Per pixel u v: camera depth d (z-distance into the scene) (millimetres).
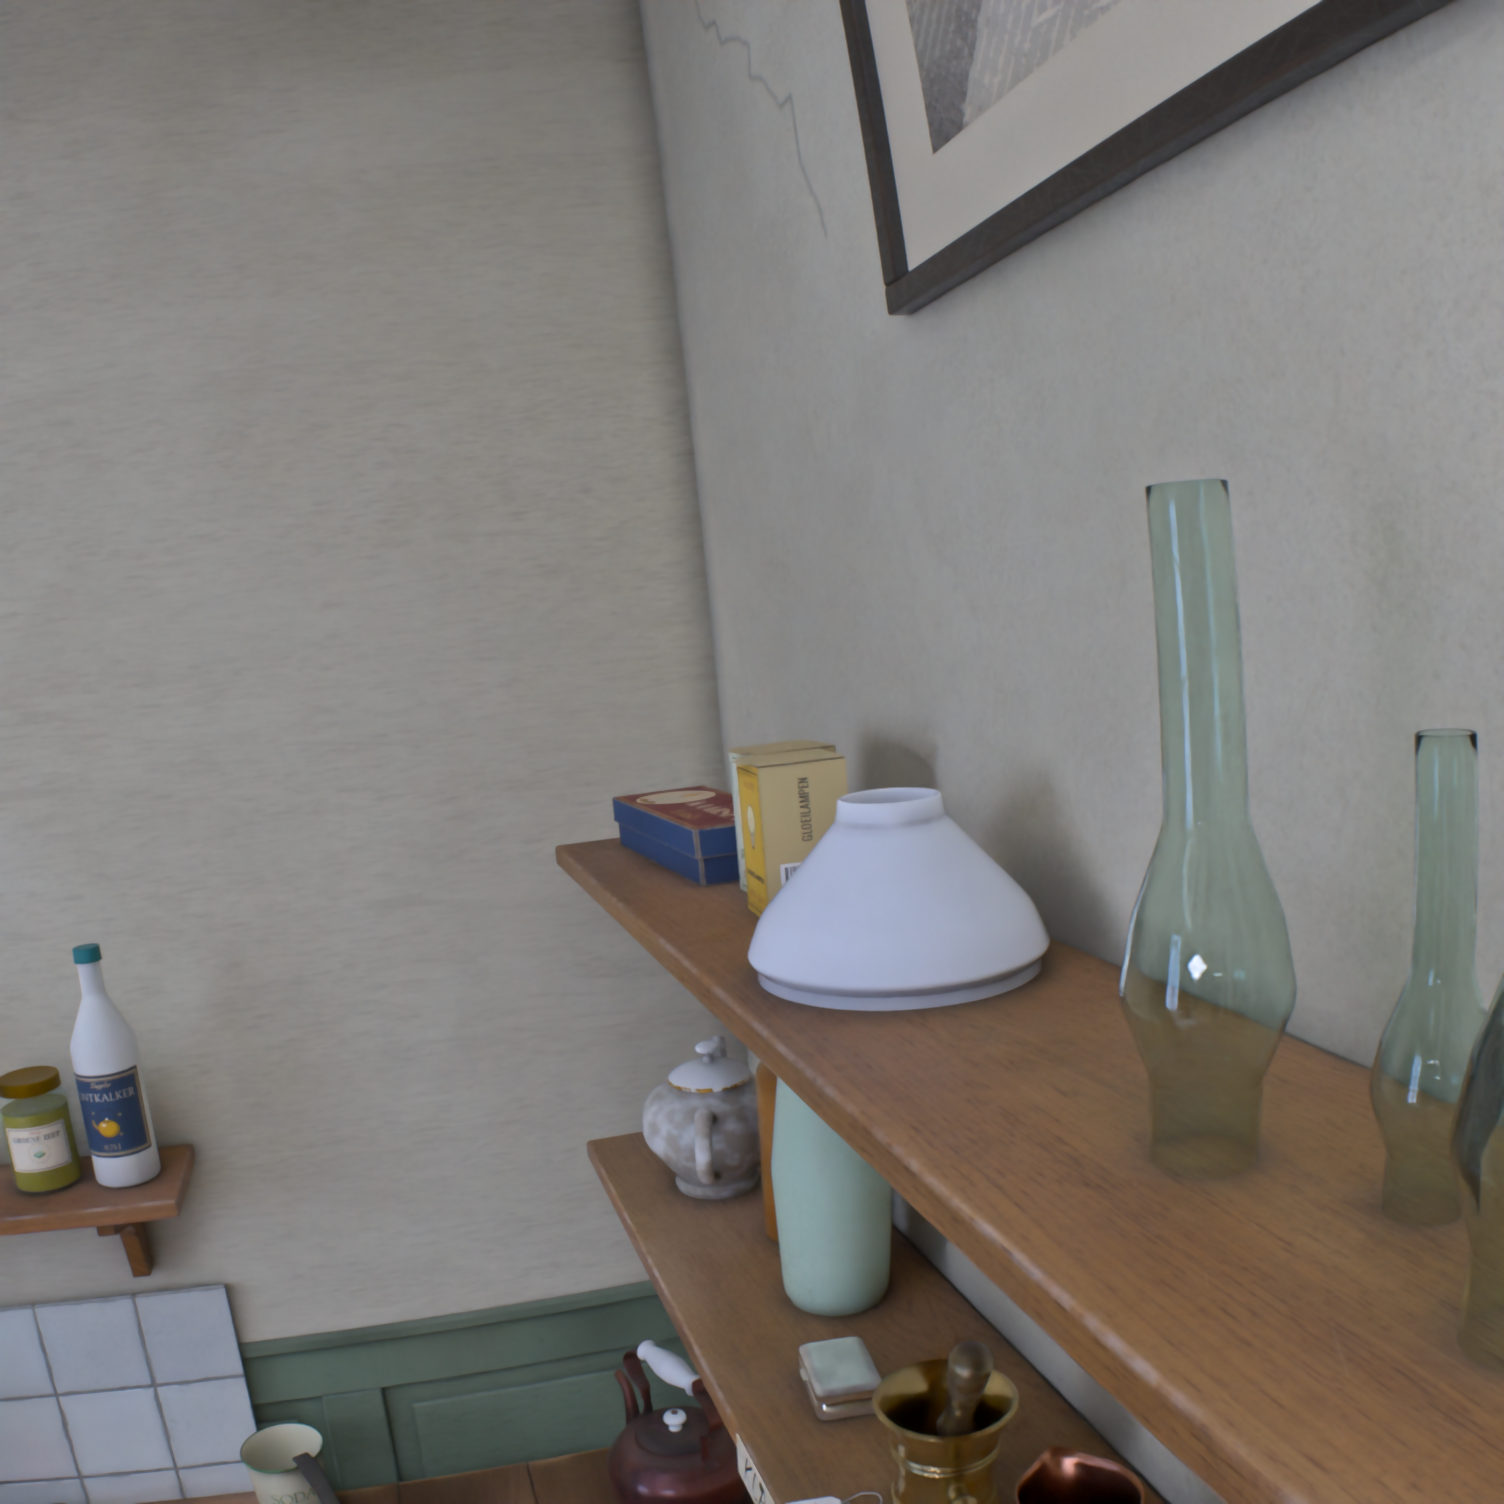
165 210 1350
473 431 1438
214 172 1353
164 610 1407
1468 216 393
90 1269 1482
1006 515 801
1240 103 487
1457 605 442
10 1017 1432
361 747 1462
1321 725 536
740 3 1090
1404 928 494
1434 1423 279
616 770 1513
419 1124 1526
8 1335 1461
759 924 790
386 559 1440
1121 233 621
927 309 859
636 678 1503
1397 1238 375
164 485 1390
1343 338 478
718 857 1092
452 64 1379
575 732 1499
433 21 1368
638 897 1078
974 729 890
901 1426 741
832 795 921
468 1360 1583
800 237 1061
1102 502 690
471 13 1374
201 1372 1506
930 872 723
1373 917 514
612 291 1443
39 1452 1485
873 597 1035
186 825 1440
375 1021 1502
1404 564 469
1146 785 687
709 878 1092
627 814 1289
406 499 1436
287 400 1400
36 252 1332
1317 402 503
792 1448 828
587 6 1394
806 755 944
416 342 1415
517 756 1492
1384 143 425
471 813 1491
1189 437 601
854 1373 870
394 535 1439
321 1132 1508
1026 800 828
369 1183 1525
